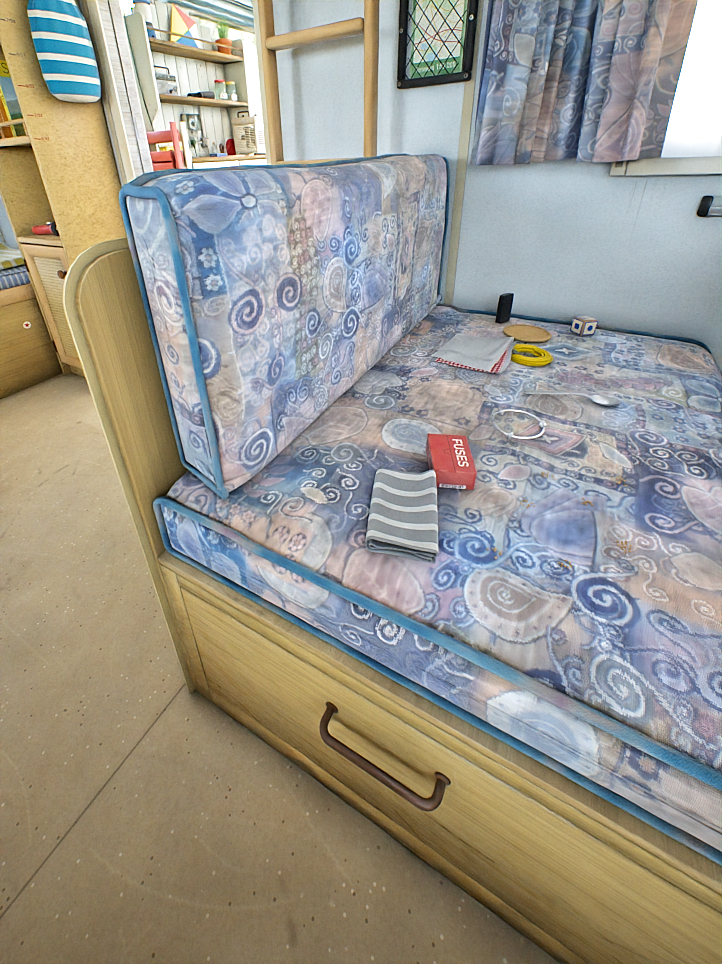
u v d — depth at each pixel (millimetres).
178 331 430
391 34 975
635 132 716
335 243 593
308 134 1169
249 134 3119
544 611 385
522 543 453
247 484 544
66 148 1429
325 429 645
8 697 746
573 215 940
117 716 712
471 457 530
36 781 642
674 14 694
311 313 583
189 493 539
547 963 478
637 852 337
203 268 415
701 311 896
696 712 317
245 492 531
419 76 972
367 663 443
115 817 602
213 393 468
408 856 555
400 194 748
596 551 443
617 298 962
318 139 1161
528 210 980
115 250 453
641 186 863
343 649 456
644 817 332
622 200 887
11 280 1694
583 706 323
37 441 1446
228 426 496
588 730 323
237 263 440
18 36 1257
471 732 394
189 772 642
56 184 1425
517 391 714
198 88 3019
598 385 729
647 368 781
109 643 822
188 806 608
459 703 384
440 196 950
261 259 467
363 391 742
